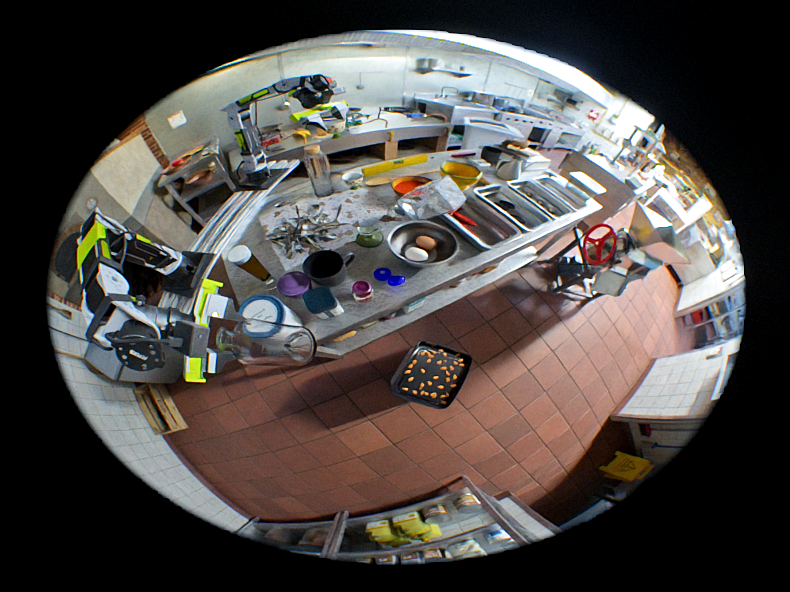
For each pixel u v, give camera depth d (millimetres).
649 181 1406
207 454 914
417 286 591
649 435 652
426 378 906
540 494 821
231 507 568
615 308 1534
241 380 1235
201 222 1561
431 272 609
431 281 599
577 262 1393
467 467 1034
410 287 590
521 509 561
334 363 1326
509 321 1467
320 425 1152
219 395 1169
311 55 522
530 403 1230
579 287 1601
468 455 1078
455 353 1004
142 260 326
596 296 1444
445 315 1473
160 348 155
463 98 1764
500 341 1409
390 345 1385
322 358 1334
